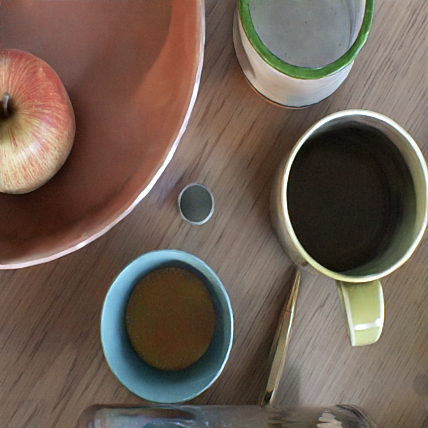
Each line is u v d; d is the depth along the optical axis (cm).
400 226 55.2
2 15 59.5
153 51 57.8
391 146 53.8
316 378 60.4
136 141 57.2
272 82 55.2
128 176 55.9
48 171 54.4
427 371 60.4
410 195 53.6
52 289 60.6
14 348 60.5
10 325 60.5
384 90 61.0
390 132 51.4
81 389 60.4
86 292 60.6
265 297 60.6
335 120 51.1
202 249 60.7
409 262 60.7
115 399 60.4
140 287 57.5
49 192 57.8
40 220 56.8
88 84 59.3
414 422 60.3
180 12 55.8
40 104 52.6
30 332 60.5
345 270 58.5
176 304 57.5
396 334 60.5
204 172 60.8
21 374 60.4
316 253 59.9
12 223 56.8
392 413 60.3
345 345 60.5
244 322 60.5
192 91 53.4
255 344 60.5
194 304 57.5
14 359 60.5
